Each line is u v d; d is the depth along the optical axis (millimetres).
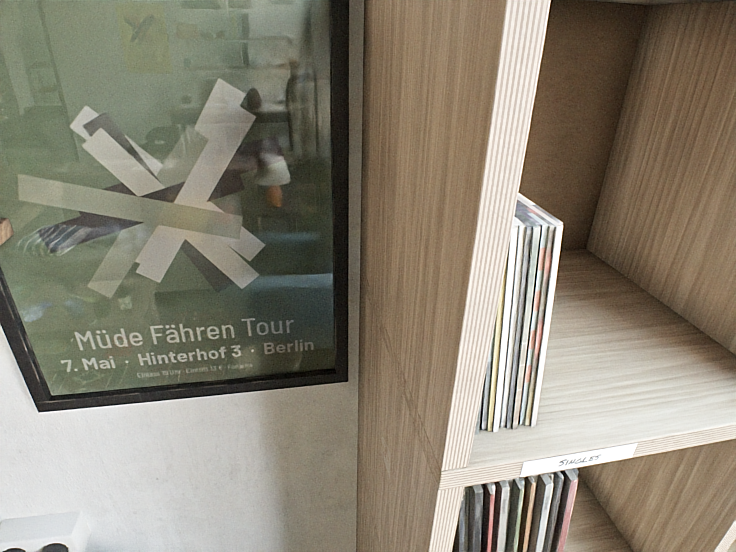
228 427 754
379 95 457
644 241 588
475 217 248
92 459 734
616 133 624
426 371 360
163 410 714
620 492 661
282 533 911
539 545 426
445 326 308
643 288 595
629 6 549
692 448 531
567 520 414
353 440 823
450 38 264
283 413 762
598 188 661
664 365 456
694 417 392
